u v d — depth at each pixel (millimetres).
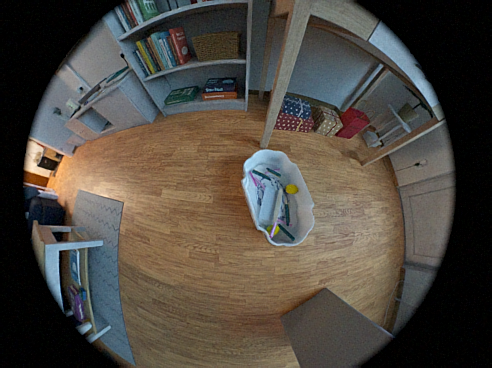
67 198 569
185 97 665
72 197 575
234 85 627
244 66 592
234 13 240
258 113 773
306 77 604
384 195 566
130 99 490
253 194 556
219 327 359
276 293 430
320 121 635
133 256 471
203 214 561
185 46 365
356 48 242
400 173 520
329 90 641
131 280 417
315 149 678
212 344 308
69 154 737
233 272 473
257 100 830
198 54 379
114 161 684
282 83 274
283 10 109
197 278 459
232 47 352
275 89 301
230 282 456
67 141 606
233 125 733
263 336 332
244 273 471
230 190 598
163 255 489
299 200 527
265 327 356
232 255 500
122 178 630
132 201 578
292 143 688
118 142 753
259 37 387
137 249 487
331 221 535
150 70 409
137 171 643
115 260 442
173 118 785
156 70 425
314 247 497
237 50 372
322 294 372
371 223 508
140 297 385
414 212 375
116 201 570
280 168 583
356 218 529
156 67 403
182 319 365
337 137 725
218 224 547
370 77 360
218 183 609
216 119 756
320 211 555
